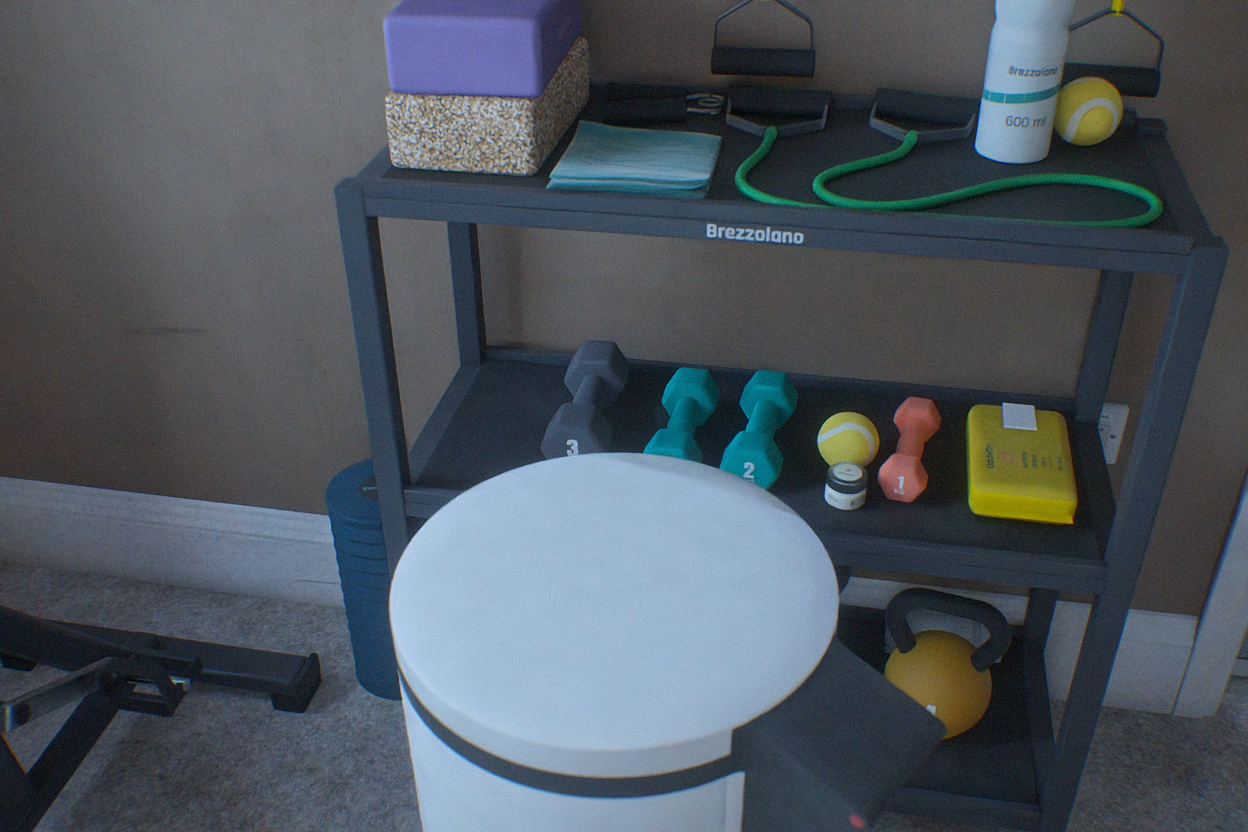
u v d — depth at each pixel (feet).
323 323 5.535
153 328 5.742
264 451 6.015
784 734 2.728
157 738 5.669
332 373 5.676
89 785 5.440
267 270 5.441
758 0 4.402
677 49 4.555
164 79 5.036
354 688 5.925
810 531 3.284
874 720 2.800
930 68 4.411
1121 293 4.532
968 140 4.134
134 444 6.162
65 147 5.305
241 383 5.814
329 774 5.482
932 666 4.874
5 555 6.718
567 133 4.235
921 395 4.987
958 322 4.922
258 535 6.253
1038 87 3.803
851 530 4.272
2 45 5.097
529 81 3.751
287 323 5.575
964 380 5.055
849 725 2.780
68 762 5.187
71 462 6.317
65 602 6.469
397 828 5.231
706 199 3.641
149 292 5.634
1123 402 4.966
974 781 4.865
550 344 5.358
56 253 5.620
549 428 4.551
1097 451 4.675
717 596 3.020
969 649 4.949
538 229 5.069
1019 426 4.519
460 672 2.837
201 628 6.291
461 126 3.841
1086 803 5.287
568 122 4.204
